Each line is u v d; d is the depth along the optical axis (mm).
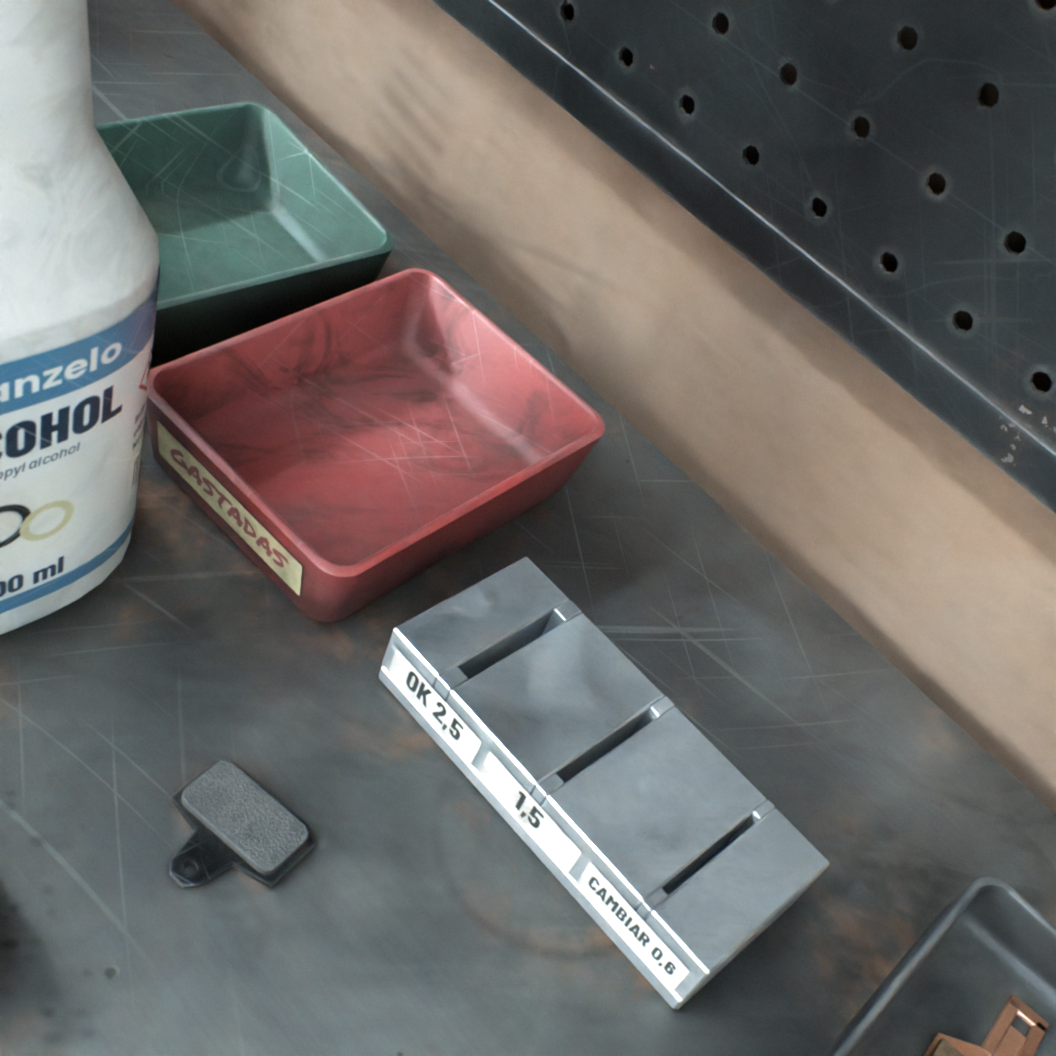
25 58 233
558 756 327
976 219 332
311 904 308
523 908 322
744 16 356
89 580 338
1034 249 324
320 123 532
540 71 414
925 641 417
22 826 302
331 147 533
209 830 311
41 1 228
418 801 334
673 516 427
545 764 324
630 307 452
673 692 379
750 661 395
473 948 312
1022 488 373
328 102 524
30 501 298
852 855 359
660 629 394
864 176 349
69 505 308
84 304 268
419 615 344
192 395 379
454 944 311
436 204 501
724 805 331
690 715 376
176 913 298
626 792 326
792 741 380
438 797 336
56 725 320
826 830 362
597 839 315
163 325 389
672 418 458
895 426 395
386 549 345
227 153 466
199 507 376
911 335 357
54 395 279
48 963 284
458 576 386
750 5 353
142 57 513
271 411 404
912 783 382
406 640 338
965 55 318
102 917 293
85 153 258
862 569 424
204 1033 283
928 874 362
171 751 324
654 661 385
